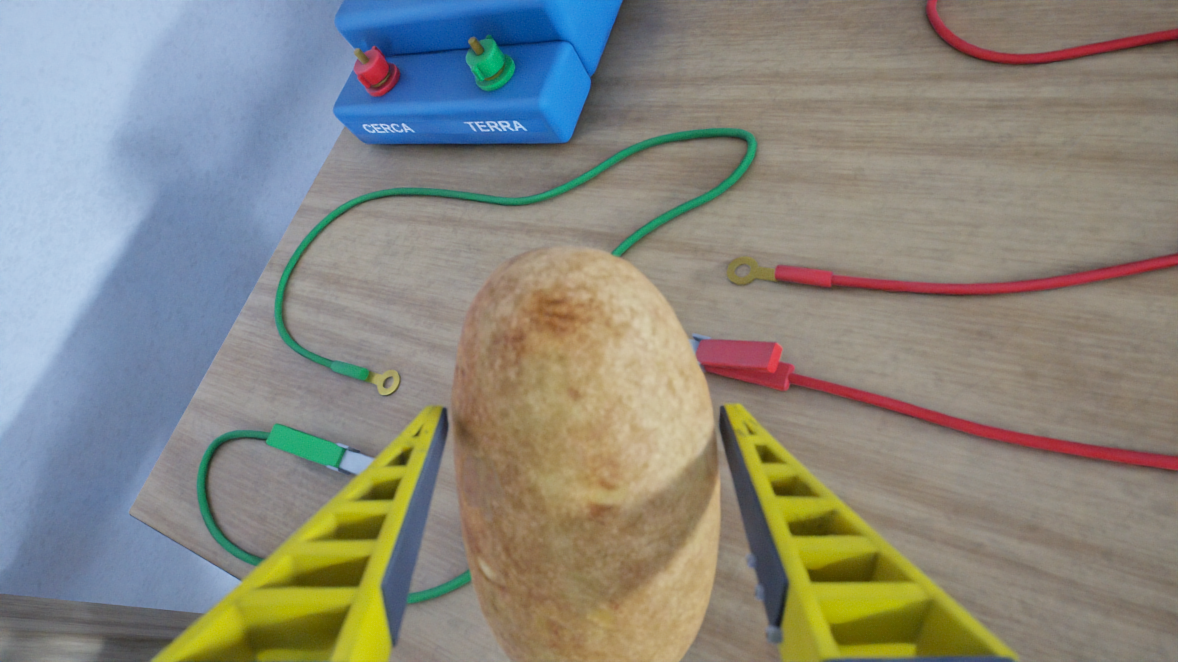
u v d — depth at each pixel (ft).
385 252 1.381
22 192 1.805
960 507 0.796
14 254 1.812
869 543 0.412
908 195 0.986
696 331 1.029
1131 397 0.775
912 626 0.383
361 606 0.367
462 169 1.395
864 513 0.834
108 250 1.999
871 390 0.892
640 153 1.223
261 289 1.491
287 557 0.403
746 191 1.099
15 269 1.820
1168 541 0.710
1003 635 0.731
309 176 2.516
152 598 2.284
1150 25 0.950
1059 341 0.829
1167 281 0.810
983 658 0.336
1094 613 0.709
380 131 1.444
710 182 1.135
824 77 1.133
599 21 1.307
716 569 0.874
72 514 2.036
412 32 1.353
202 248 2.229
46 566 2.001
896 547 0.805
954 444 0.826
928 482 0.820
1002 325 0.862
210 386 1.421
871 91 1.085
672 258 1.101
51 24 1.797
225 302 2.326
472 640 0.963
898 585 0.380
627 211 1.179
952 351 0.872
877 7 1.151
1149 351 0.787
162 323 2.162
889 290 0.931
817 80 1.136
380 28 1.373
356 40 1.434
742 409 0.555
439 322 1.243
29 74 1.775
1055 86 0.967
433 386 1.185
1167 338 0.786
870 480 0.846
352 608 0.366
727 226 1.085
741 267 1.044
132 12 1.948
